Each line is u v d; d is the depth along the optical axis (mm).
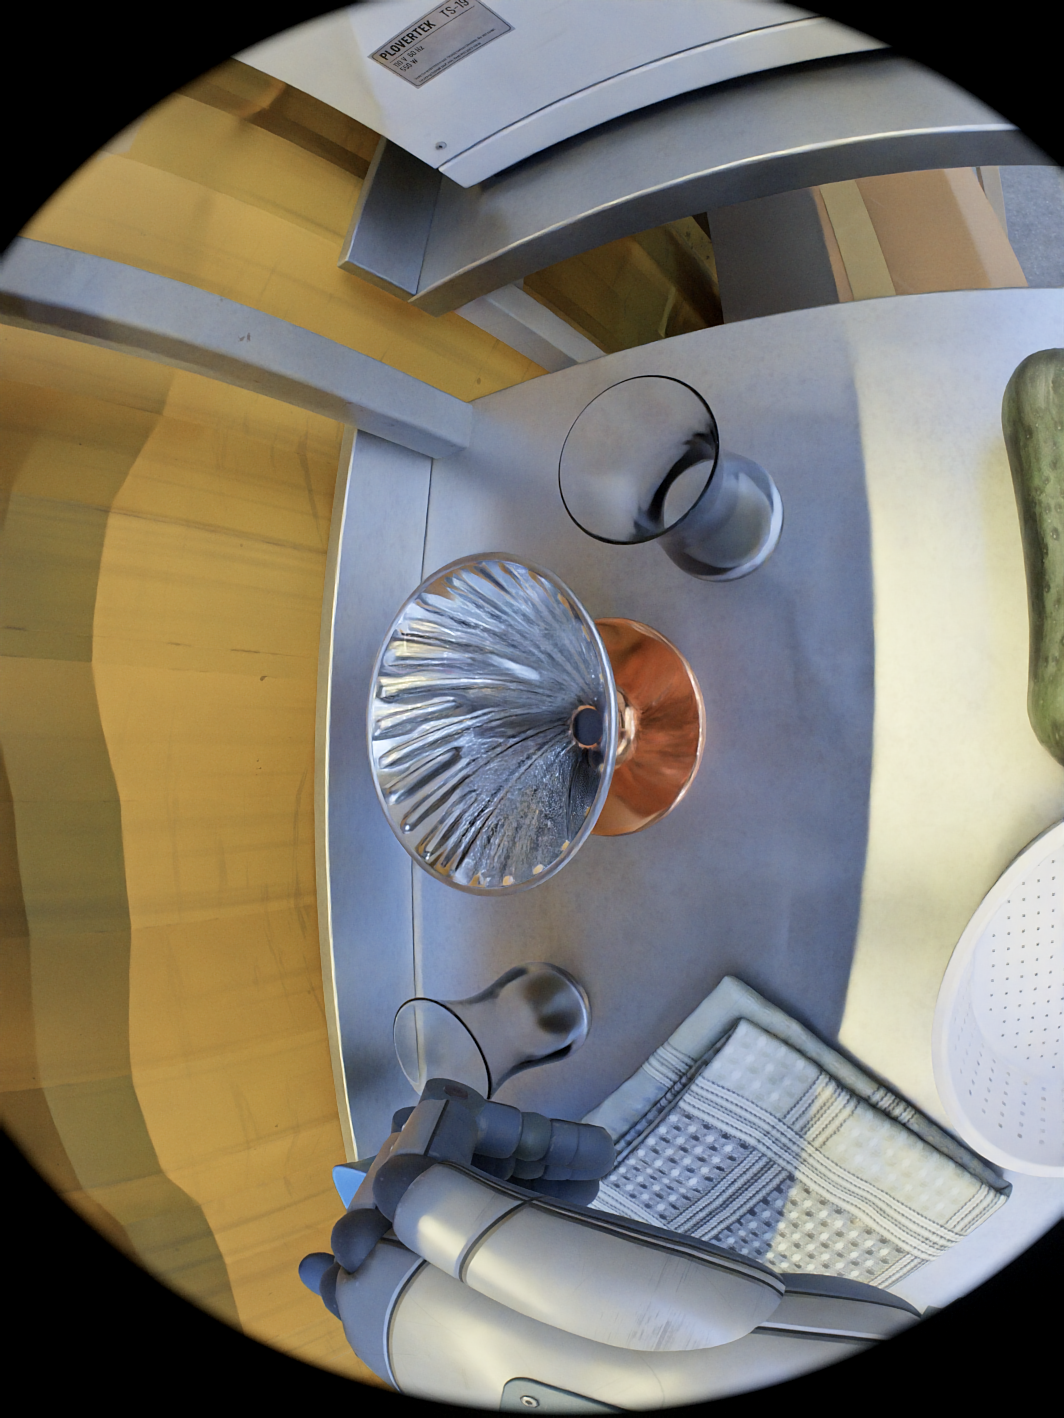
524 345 427
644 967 268
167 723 274
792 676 239
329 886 311
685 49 191
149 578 251
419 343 405
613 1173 241
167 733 276
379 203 314
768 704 244
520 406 329
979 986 180
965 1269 151
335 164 302
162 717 270
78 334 175
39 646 206
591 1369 50
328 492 362
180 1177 230
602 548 293
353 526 323
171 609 262
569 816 219
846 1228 179
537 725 274
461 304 364
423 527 364
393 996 341
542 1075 298
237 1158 264
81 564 220
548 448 316
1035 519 154
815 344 233
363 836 331
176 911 290
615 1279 61
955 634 202
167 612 260
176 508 264
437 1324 59
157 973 264
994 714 191
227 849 321
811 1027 221
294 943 343
